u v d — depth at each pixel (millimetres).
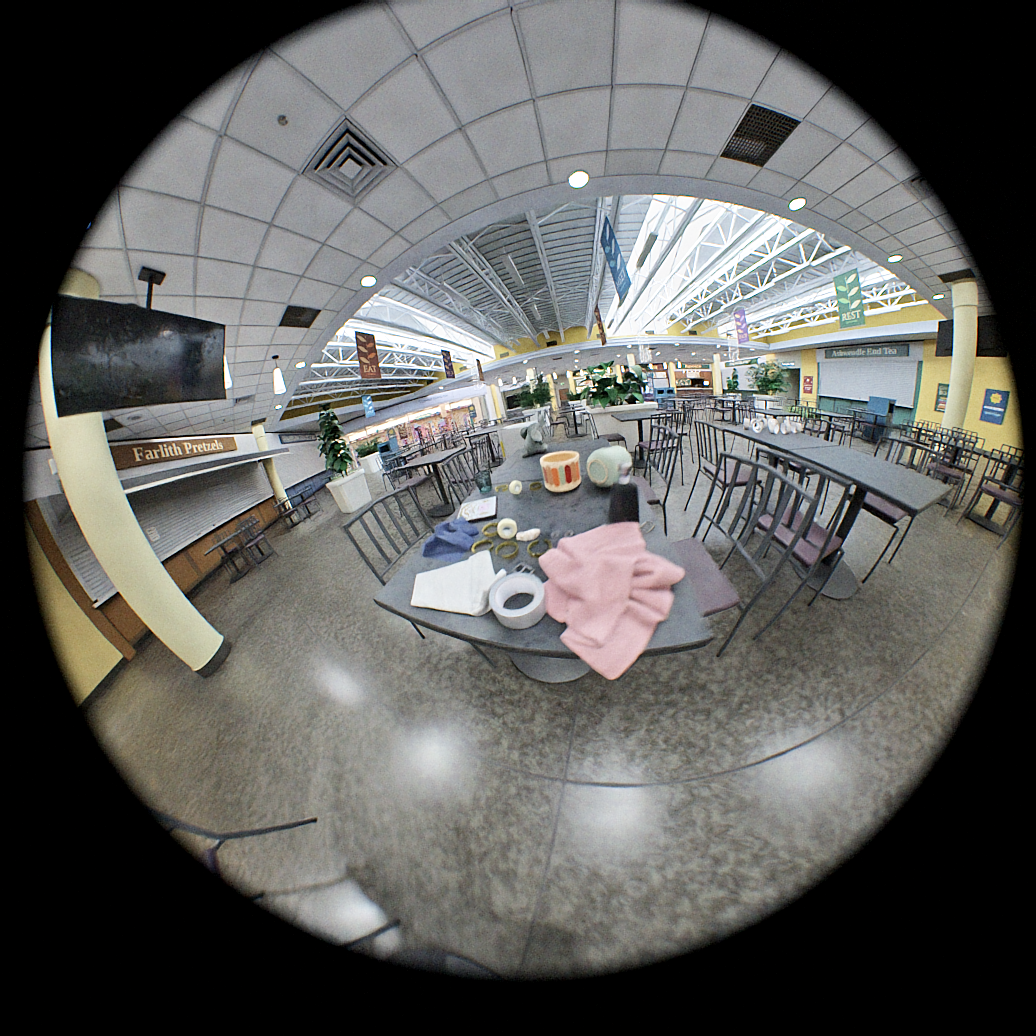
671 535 1306
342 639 816
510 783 228
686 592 272
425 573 484
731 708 231
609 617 270
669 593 276
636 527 483
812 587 354
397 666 713
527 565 455
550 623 307
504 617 297
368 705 461
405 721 433
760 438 830
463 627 321
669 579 283
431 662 761
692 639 190
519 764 298
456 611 355
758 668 289
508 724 462
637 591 290
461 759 311
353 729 319
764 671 261
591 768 248
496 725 459
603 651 229
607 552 416
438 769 258
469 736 408
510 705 545
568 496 758
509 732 428
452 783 213
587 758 287
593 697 519
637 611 261
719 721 217
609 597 298
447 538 572
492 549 546
